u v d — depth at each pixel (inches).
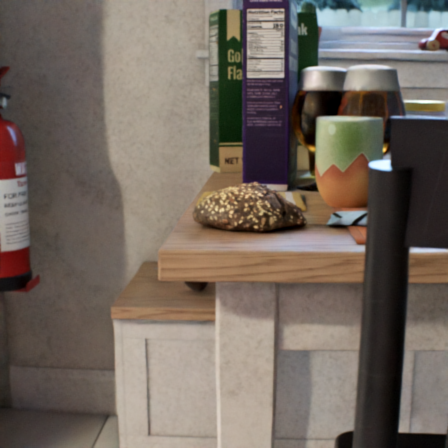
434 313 28.37
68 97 74.82
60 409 80.29
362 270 26.04
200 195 40.23
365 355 17.84
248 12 40.40
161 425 63.31
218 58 49.93
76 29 73.57
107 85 74.38
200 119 74.43
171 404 62.90
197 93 74.00
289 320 28.76
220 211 29.78
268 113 41.19
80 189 76.40
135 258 77.32
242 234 29.18
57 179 76.36
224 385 29.14
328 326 28.71
